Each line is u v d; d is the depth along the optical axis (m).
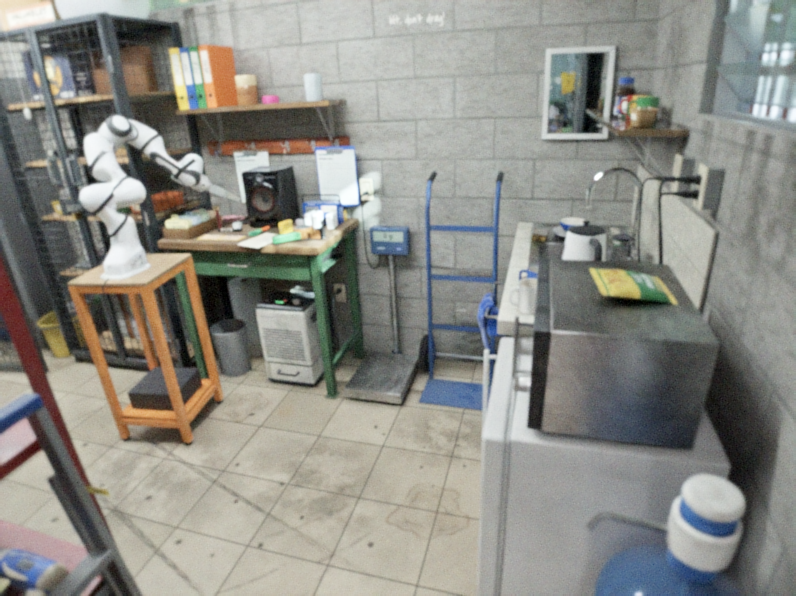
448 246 2.692
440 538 1.792
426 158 2.534
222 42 2.580
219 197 2.973
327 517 1.908
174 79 2.740
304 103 2.348
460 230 2.396
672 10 1.792
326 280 2.996
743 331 1.040
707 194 1.234
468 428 2.375
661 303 1.027
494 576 1.231
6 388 2.885
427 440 2.308
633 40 2.074
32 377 0.869
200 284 3.110
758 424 0.935
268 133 2.718
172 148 2.881
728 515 0.646
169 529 1.874
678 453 0.970
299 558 1.738
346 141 2.593
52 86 2.553
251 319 3.284
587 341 0.929
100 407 2.667
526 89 2.274
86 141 2.049
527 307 1.501
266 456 2.252
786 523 0.793
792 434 0.805
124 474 2.168
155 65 2.737
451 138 2.458
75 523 0.974
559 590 1.187
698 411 0.922
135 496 2.041
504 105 2.329
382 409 2.551
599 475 1.019
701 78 1.419
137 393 2.334
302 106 2.357
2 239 3.018
